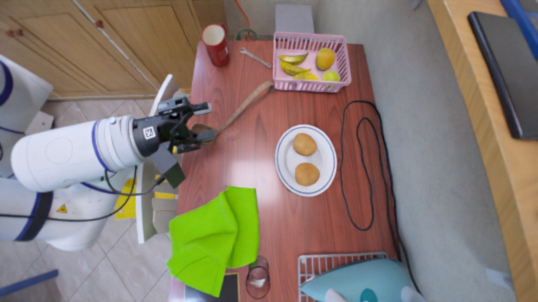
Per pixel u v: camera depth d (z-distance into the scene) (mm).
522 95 154
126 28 766
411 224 446
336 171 514
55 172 258
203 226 459
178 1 666
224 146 528
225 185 498
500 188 149
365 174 513
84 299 1018
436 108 378
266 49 625
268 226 471
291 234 467
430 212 391
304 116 558
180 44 867
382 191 500
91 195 356
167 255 1105
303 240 463
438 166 374
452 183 341
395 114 510
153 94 1284
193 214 464
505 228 144
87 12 678
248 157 520
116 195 405
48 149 252
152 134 319
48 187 267
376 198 495
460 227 322
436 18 213
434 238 378
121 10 686
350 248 459
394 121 514
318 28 1235
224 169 509
